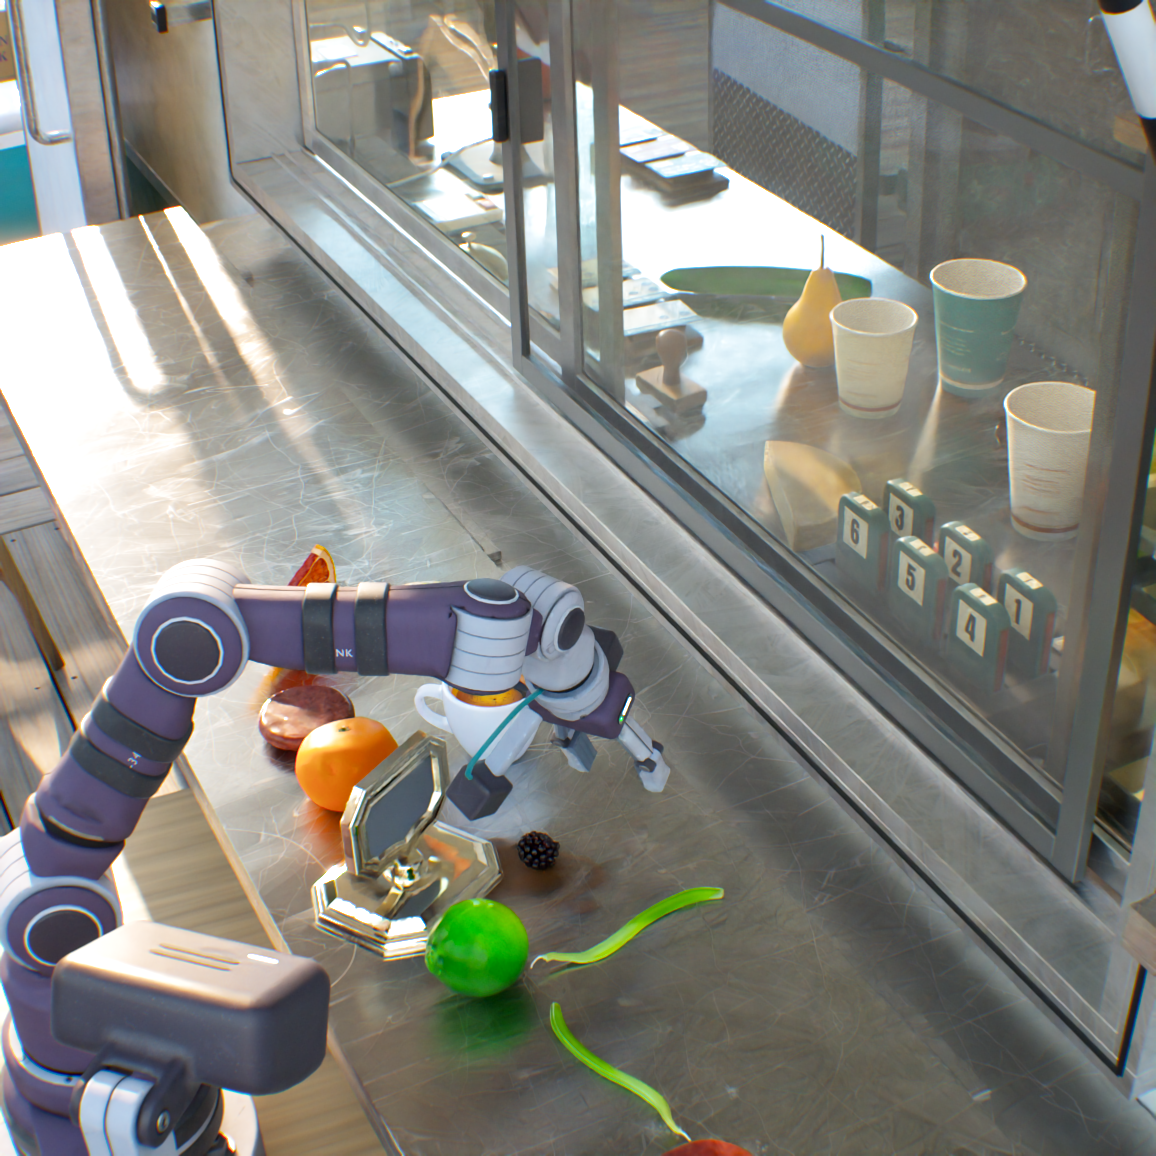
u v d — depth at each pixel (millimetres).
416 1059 1012
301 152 2081
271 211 1972
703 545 1344
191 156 2436
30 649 3041
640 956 1077
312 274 2001
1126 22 643
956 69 924
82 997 658
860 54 990
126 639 1368
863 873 1172
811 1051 1009
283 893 1130
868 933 1125
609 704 1038
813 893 1158
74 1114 632
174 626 905
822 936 1086
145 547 1479
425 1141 961
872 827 1114
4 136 3998
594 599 1447
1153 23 648
